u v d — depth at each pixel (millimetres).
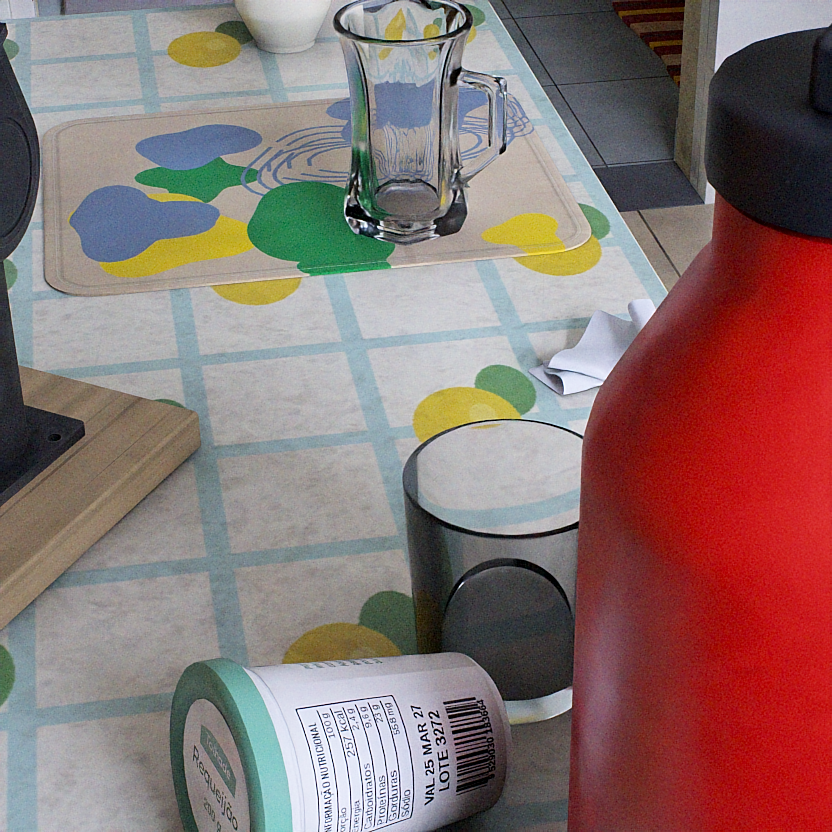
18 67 1125
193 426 756
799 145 374
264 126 1041
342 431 776
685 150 2790
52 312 866
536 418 782
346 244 917
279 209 952
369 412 788
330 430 777
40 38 1166
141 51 1145
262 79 1103
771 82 388
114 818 587
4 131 651
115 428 747
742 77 394
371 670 556
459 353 829
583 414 784
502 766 560
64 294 881
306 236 925
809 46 399
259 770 514
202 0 3470
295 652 655
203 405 795
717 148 396
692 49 2705
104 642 661
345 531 716
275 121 1047
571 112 3016
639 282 883
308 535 714
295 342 839
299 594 683
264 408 792
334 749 530
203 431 777
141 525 721
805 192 378
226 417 786
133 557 704
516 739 615
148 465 731
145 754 612
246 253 911
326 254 909
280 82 1099
